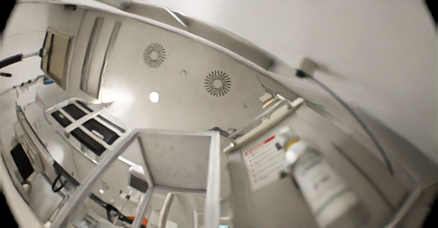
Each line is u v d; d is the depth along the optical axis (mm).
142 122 3036
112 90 2764
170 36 2443
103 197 4287
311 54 367
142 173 1749
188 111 2957
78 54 2381
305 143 371
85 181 360
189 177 969
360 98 373
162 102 2885
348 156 350
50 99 1982
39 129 1602
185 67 2658
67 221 178
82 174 3867
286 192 433
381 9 56
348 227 127
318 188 254
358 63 209
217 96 2858
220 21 538
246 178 616
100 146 1522
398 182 135
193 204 1805
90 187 365
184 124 3055
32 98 1257
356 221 124
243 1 273
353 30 138
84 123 1640
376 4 58
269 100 1366
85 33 2214
